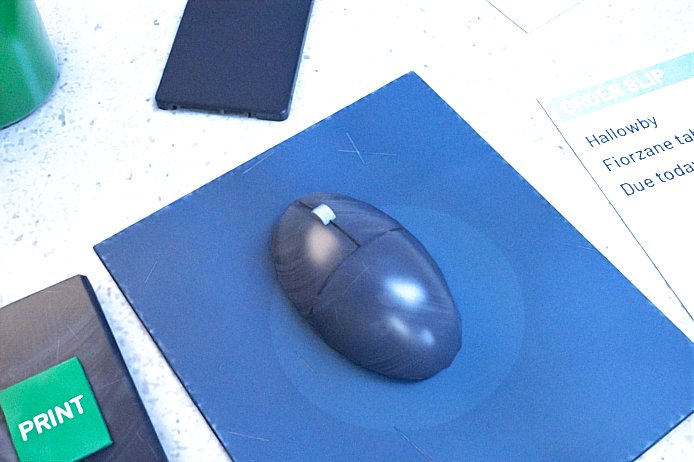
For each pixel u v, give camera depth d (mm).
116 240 387
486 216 394
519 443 336
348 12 470
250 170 408
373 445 335
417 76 441
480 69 447
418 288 336
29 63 409
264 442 336
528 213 395
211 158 416
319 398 346
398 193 401
